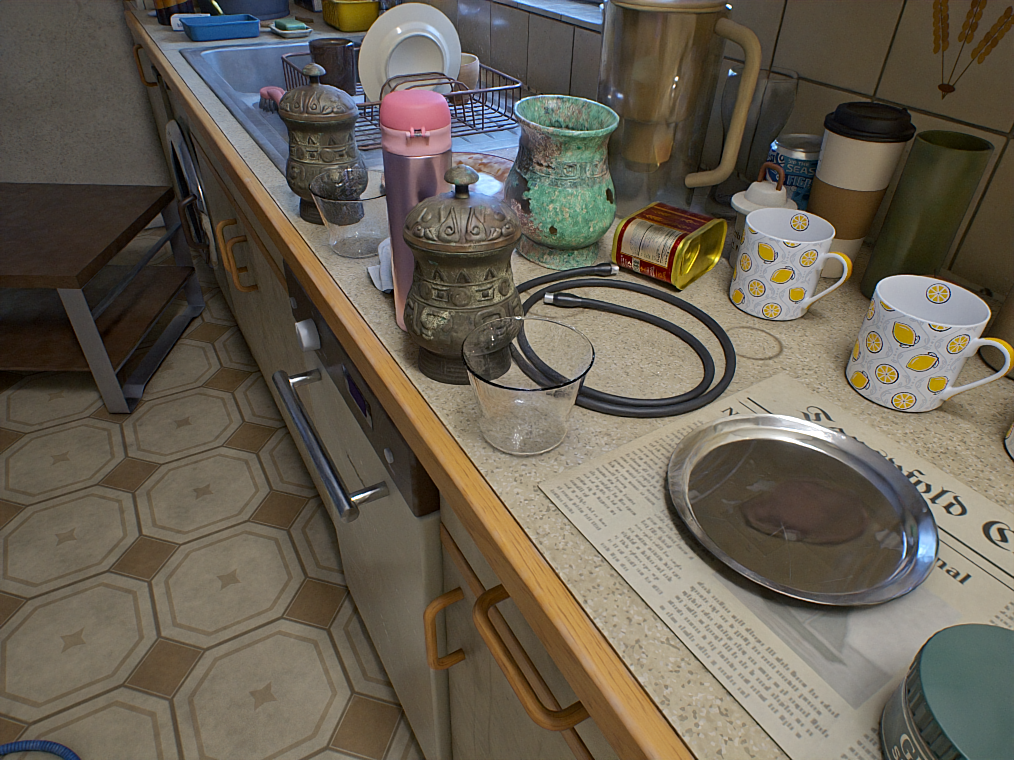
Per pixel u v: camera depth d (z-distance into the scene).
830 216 0.698
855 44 0.763
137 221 1.931
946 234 0.636
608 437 0.517
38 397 1.967
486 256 0.496
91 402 1.955
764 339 0.634
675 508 0.456
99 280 2.203
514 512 0.453
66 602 1.423
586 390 0.551
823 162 0.687
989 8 0.642
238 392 2.010
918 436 0.527
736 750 0.332
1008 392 0.577
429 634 0.699
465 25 1.506
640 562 0.419
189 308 2.372
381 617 1.077
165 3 1.785
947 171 0.603
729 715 0.346
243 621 1.398
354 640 1.370
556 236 0.698
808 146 0.754
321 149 0.761
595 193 0.685
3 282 1.659
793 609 0.394
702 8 0.704
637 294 0.697
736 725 0.342
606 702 0.355
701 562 0.420
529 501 0.461
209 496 1.674
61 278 1.654
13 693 1.264
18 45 2.383
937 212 0.623
